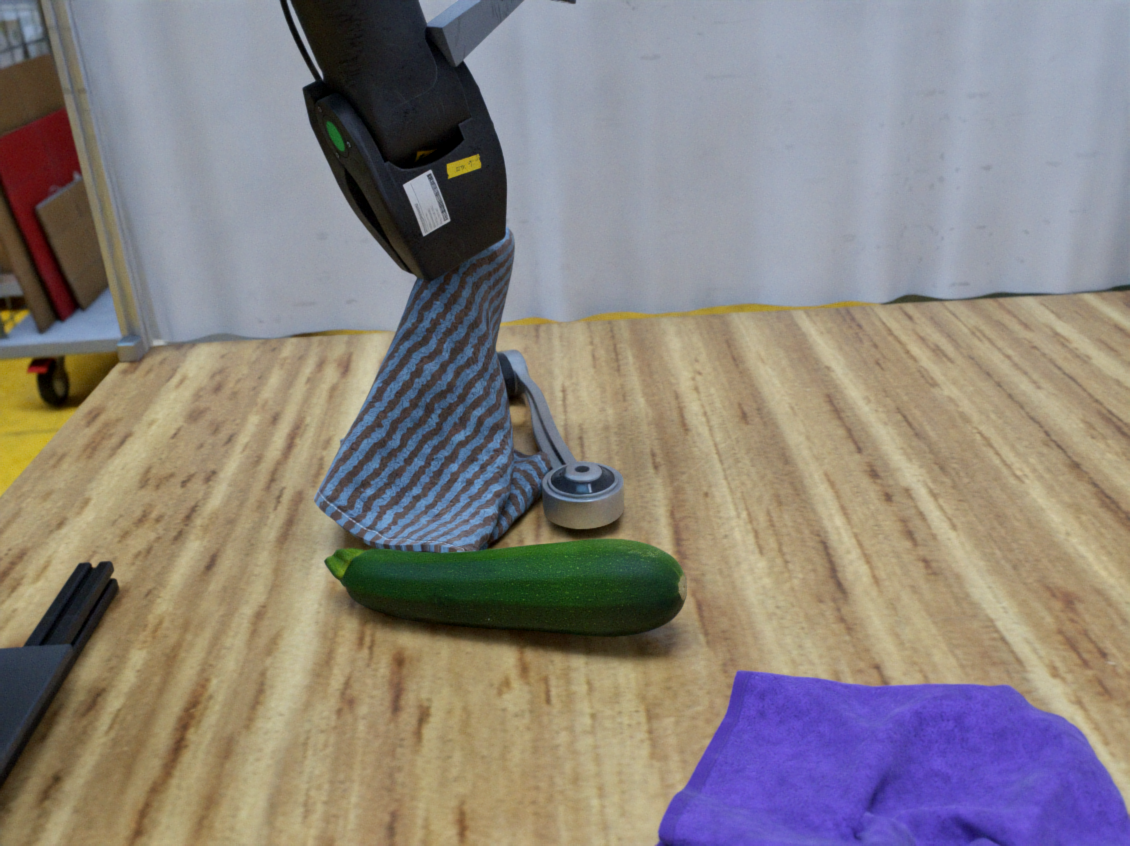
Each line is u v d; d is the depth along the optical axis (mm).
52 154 2878
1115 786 440
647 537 655
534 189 960
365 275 981
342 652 566
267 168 939
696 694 524
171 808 472
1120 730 488
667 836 431
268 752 501
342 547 661
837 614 576
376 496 647
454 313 662
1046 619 564
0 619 608
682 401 830
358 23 558
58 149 2921
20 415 2727
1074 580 594
